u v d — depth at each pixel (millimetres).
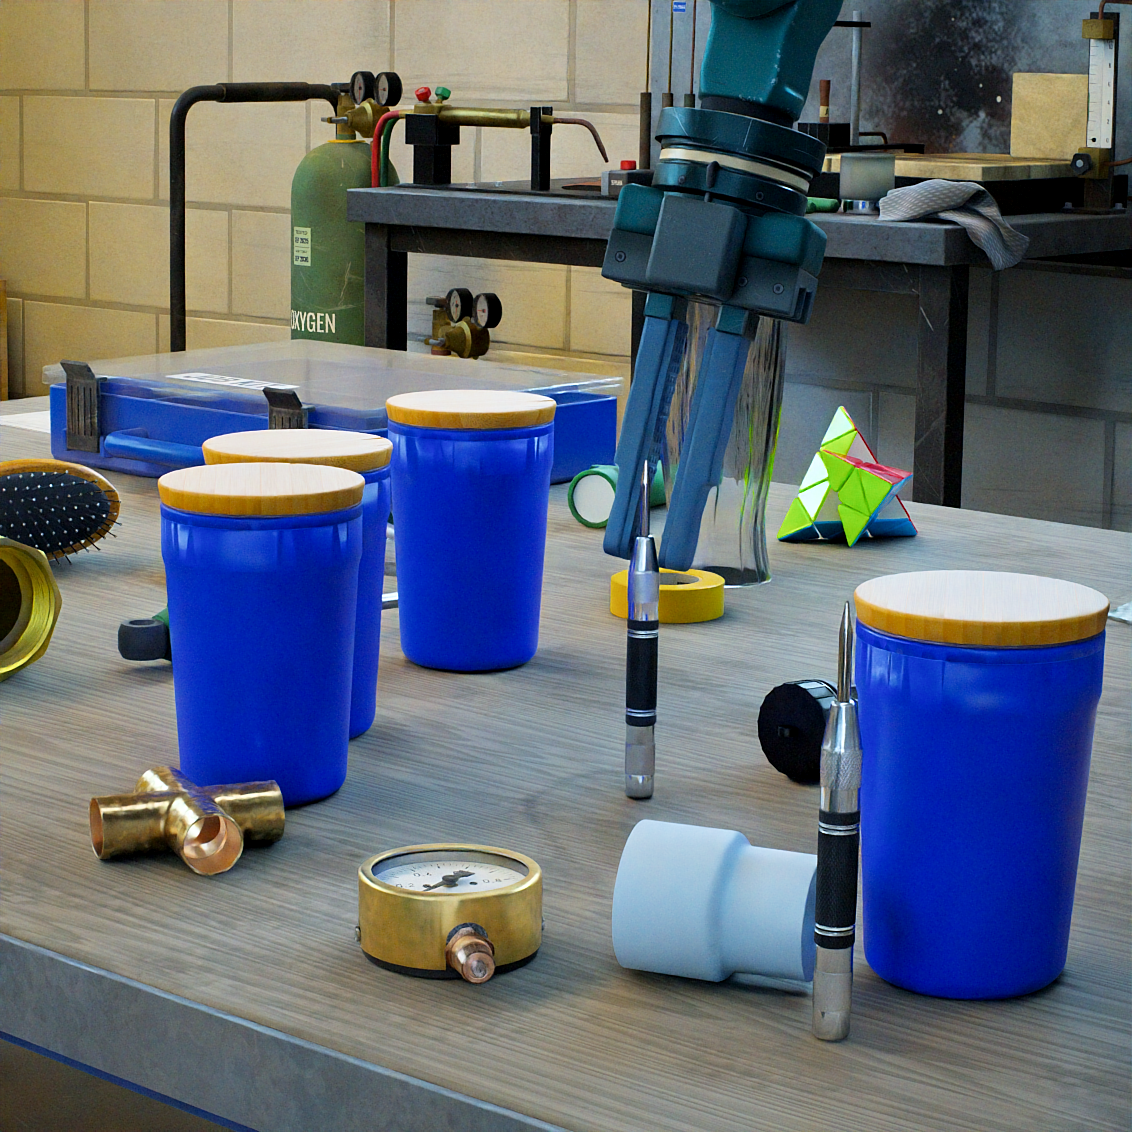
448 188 3752
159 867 1031
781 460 4225
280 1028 869
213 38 4908
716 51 1109
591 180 4070
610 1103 808
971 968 889
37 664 1358
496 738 1229
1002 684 864
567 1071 833
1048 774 877
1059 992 906
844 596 1553
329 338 4349
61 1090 1839
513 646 1355
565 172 4424
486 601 1342
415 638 1357
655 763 1191
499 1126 807
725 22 1108
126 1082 1011
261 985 904
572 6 4369
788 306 1092
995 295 3941
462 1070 832
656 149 4269
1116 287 3810
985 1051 852
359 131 4260
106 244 5169
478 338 4183
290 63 4789
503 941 916
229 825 1035
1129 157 3742
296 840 1069
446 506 1330
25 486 1594
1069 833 892
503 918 914
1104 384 3844
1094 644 879
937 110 3931
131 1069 916
